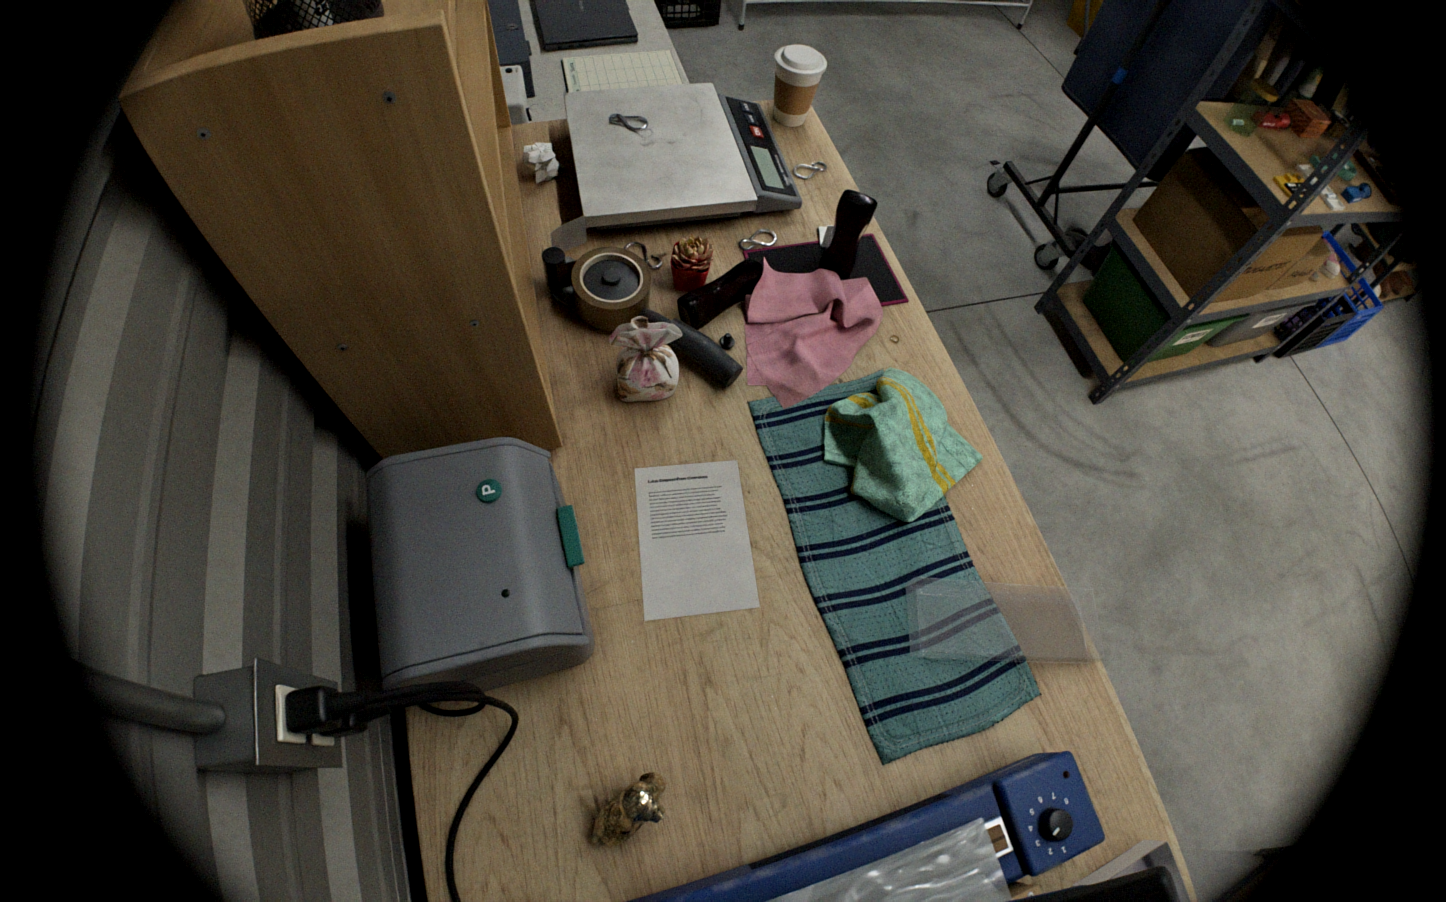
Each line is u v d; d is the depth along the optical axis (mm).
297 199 363
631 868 535
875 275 923
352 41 295
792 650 649
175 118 290
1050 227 2179
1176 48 1576
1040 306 2137
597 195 867
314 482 573
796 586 683
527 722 588
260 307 425
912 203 2377
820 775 591
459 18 726
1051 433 1911
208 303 408
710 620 656
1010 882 504
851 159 2472
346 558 574
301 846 370
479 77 665
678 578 674
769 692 626
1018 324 2123
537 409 651
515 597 503
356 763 489
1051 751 619
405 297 464
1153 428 1965
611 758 581
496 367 571
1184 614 1653
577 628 534
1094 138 2781
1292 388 2139
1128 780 609
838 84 2738
